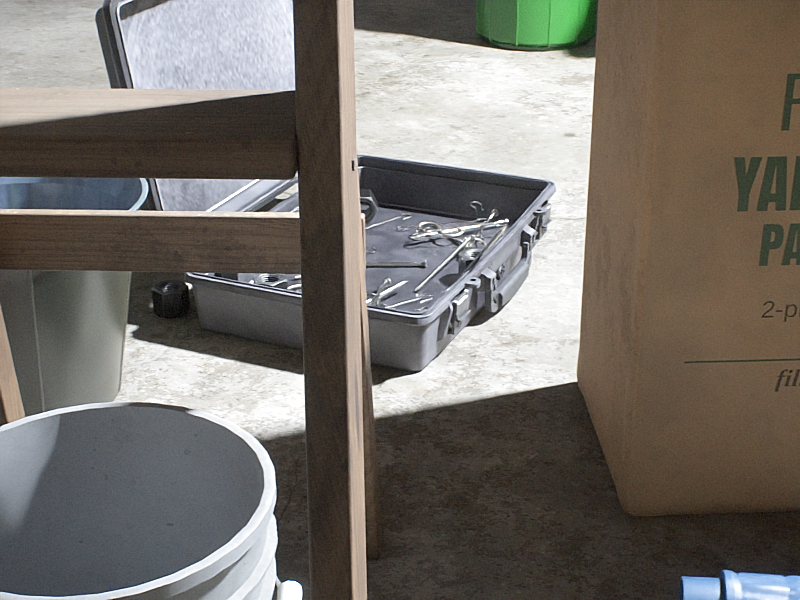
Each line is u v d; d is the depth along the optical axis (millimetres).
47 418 992
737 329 1208
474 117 2480
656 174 1142
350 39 608
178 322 1687
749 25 1092
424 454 1394
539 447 1405
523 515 1290
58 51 2950
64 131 572
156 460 1019
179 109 601
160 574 1056
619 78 1266
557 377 1547
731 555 1229
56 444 1002
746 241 1172
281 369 1569
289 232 1062
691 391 1233
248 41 1853
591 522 1279
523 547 1242
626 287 1259
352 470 597
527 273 1769
